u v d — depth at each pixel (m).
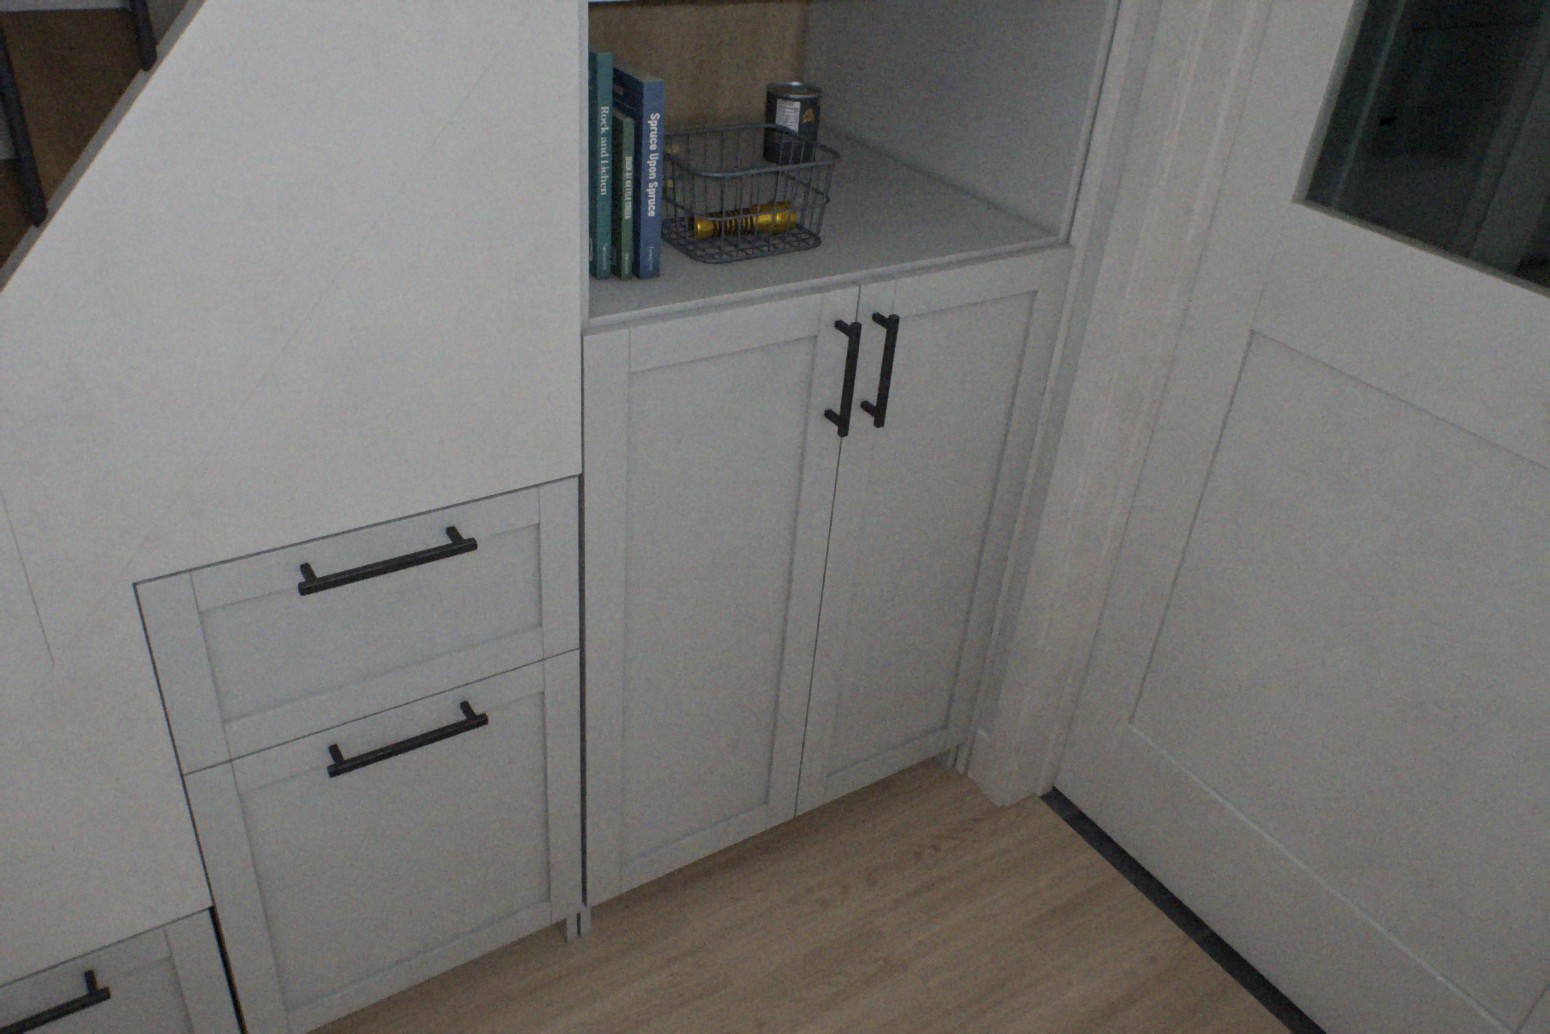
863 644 1.931
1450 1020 1.677
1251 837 1.898
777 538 1.698
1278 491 1.716
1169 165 1.598
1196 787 1.970
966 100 1.822
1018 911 2.032
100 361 1.079
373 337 1.214
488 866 1.699
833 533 1.747
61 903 1.336
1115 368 1.760
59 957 1.369
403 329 1.228
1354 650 1.675
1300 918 1.855
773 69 2.110
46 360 1.054
